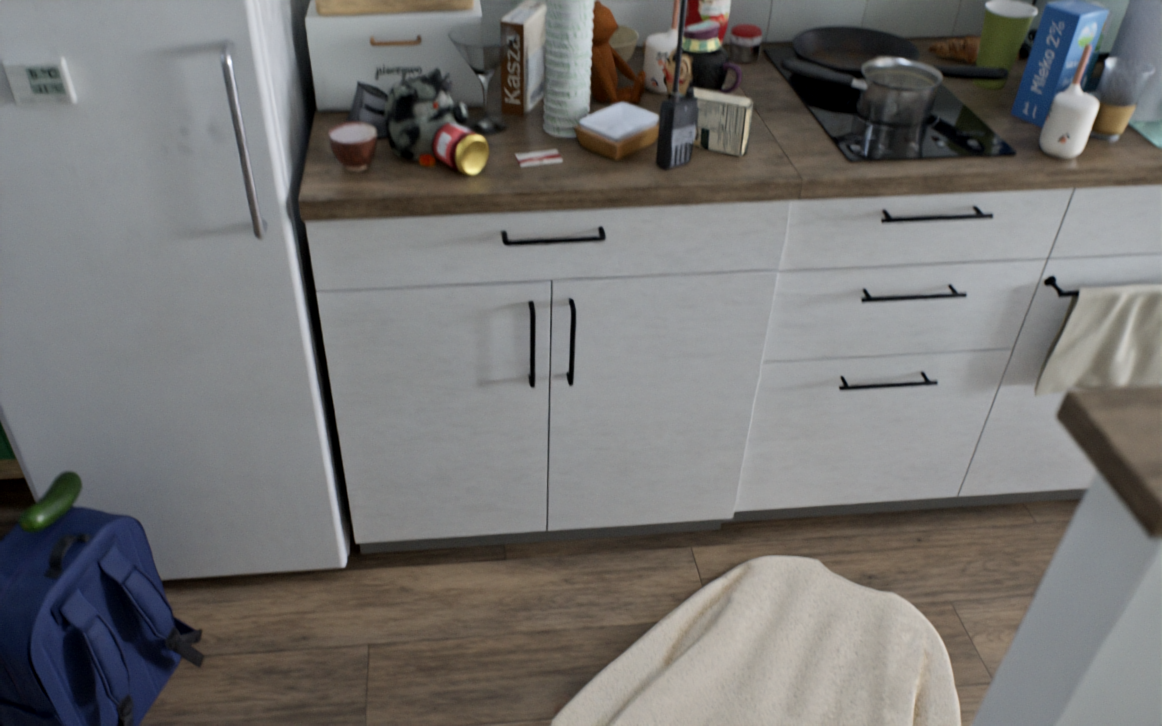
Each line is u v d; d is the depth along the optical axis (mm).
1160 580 713
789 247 1707
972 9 2064
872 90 1724
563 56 1621
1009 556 2148
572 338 1715
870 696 1849
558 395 1840
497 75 1926
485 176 1589
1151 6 1656
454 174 1594
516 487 1978
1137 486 689
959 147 1665
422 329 1719
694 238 1655
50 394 1711
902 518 2236
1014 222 1718
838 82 1730
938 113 1775
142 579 1668
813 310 1796
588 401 1855
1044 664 833
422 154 1617
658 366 1819
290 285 1619
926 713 1823
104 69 1376
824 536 2193
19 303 1594
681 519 2080
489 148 1670
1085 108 1581
